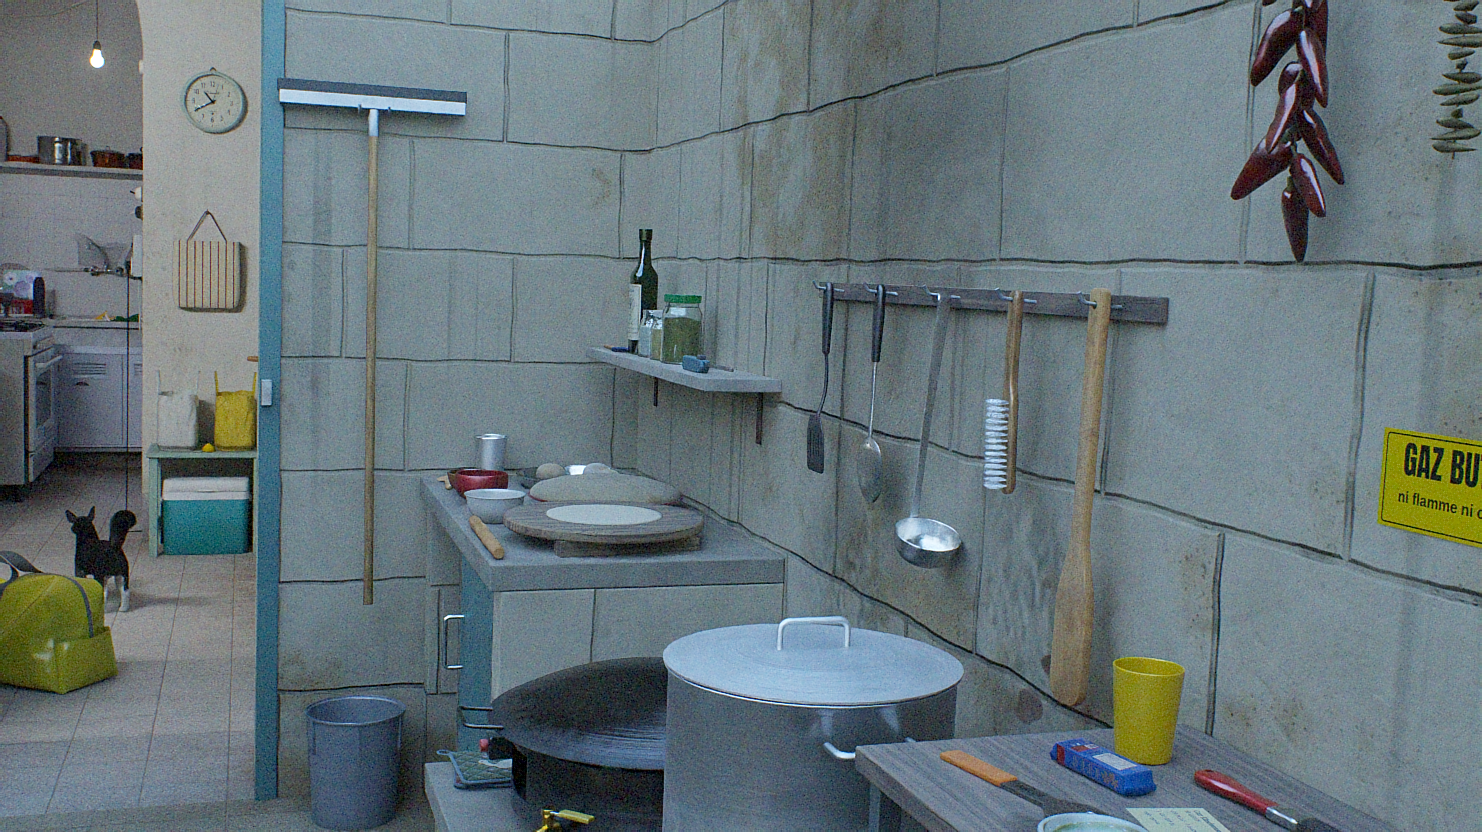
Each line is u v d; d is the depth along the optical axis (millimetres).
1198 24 1637
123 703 4467
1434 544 1307
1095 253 1831
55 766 3901
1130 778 1392
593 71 3809
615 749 2205
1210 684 1607
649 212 3849
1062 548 1899
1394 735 1351
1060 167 1912
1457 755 1280
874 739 1688
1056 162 1921
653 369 3189
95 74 9508
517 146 3768
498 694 2712
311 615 3724
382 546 3763
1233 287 1576
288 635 3711
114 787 3766
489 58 3724
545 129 3785
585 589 2745
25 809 3594
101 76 9519
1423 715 1318
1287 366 1493
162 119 6824
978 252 2123
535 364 3838
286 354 3641
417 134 3687
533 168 3785
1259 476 1533
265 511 3651
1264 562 1524
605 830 2232
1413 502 1329
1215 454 1602
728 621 2840
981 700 2103
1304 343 1469
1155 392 1709
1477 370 1263
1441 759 1297
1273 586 1510
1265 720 1521
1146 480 1724
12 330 7891
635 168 3870
